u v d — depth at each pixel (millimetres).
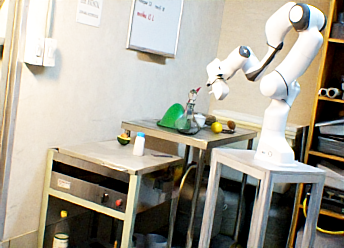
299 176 2172
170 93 3525
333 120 3444
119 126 2944
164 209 3775
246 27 4136
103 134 2795
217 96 2491
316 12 2162
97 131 2732
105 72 2702
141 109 3163
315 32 2145
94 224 2850
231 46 4201
